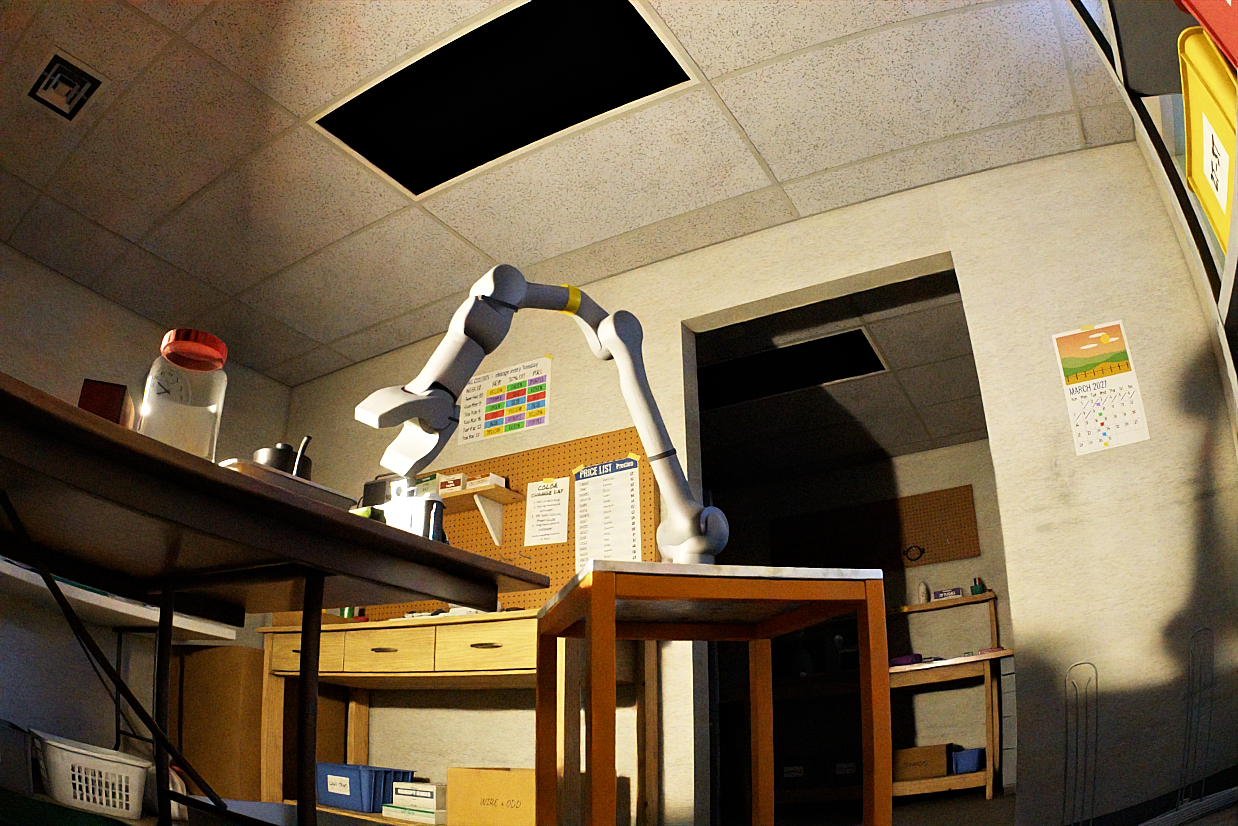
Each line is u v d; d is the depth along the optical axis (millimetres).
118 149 2518
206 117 2453
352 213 3064
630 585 1067
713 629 1497
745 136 2685
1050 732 2072
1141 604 2035
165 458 692
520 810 2414
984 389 2542
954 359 4253
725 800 5490
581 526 3140
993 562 5077
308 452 4280
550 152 2776
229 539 795
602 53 2339
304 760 930
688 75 2418
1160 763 1795
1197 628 1882
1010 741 4074
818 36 2228
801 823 4201
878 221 2945
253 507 822
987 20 2054
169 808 1087
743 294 3159
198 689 3199
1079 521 2238
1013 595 2287
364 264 3408
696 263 3325
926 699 5016
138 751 3143
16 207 2678
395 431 3950
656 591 1073
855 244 2968
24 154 2370
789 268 3087
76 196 2729
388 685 3188
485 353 1201
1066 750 1862
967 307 2657
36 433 606
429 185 2936
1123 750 1901
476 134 2682
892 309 3773
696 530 1300
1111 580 2120
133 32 1973
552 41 2287
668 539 1348
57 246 3028
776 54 2315
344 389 4279
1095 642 2088
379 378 4147
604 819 945
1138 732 1892
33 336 3069
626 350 1337
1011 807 3393
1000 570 5033
